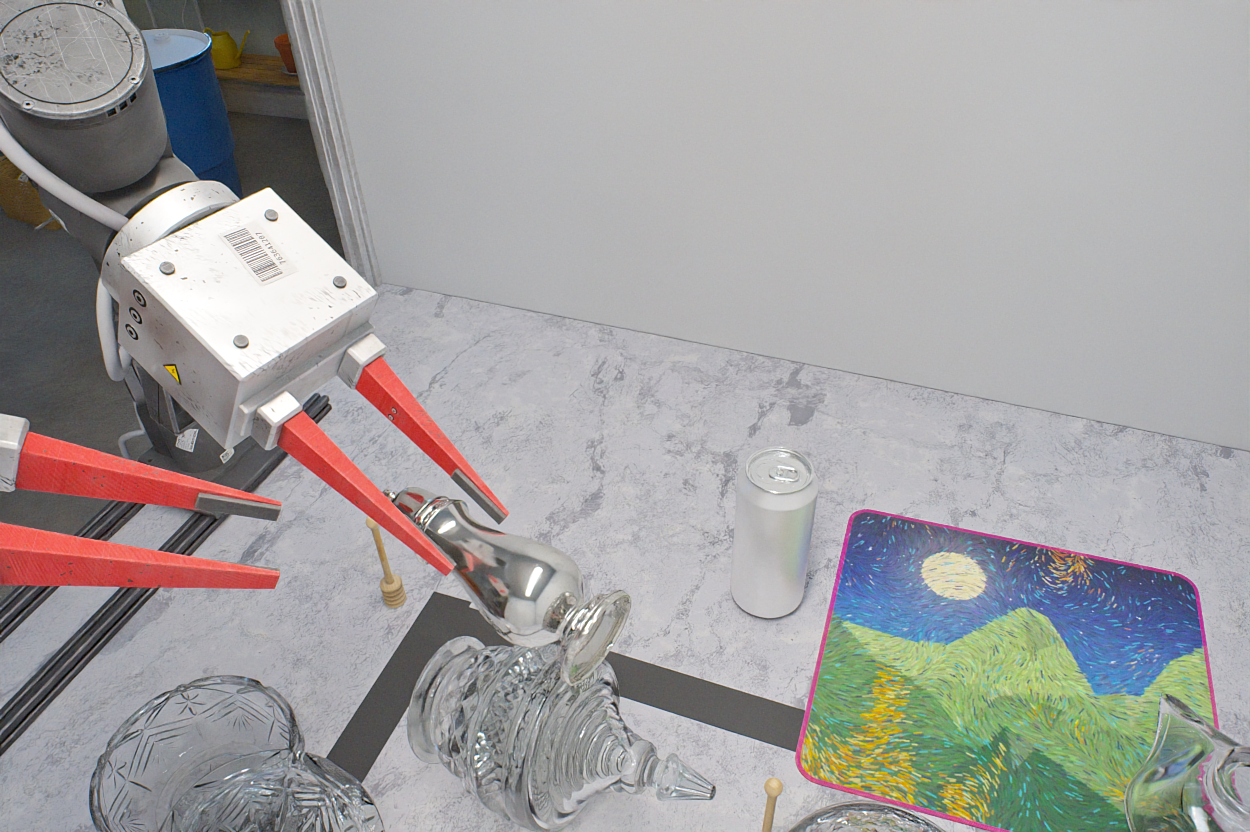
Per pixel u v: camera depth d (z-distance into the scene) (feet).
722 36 2.966
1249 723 2.382
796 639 2.640
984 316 3.248
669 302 3.700
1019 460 3.193
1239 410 3.116
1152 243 2.881
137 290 1.230
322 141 3.690
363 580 2.845
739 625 2.683
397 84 3.513
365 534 2.995
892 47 2.801
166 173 1.316
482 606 1.301
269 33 12.290
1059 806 2.223
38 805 2.282
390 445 3.331
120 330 1.334
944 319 3.312
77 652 2.571
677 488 3.127
